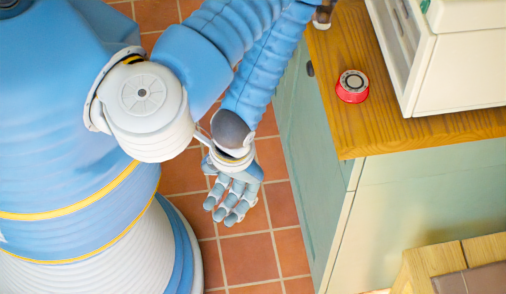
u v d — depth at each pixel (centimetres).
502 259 175.0
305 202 211.7
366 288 208.3
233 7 125.0
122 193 144.1
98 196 137.9
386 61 151.5
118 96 118.1
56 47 115.6
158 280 194.6
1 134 116.9
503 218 187.0
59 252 150.6
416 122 147.6
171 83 118.8
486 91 143.1
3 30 116.5
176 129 119.0
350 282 202.5
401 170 157.2
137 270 184.2
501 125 148.0
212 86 122.1
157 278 194.5
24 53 114.6
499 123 148.2
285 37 146.4
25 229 139.3
